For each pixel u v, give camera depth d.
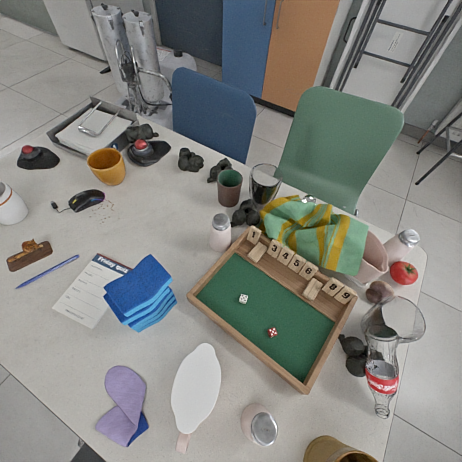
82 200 0.670
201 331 0.538
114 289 0.441
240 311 0.556
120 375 0.485
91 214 0.680
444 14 1.526
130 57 1.524
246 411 0.442
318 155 1.116
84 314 0.538
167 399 0.472
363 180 1.107
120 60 1.442
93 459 0.640
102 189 0.727
